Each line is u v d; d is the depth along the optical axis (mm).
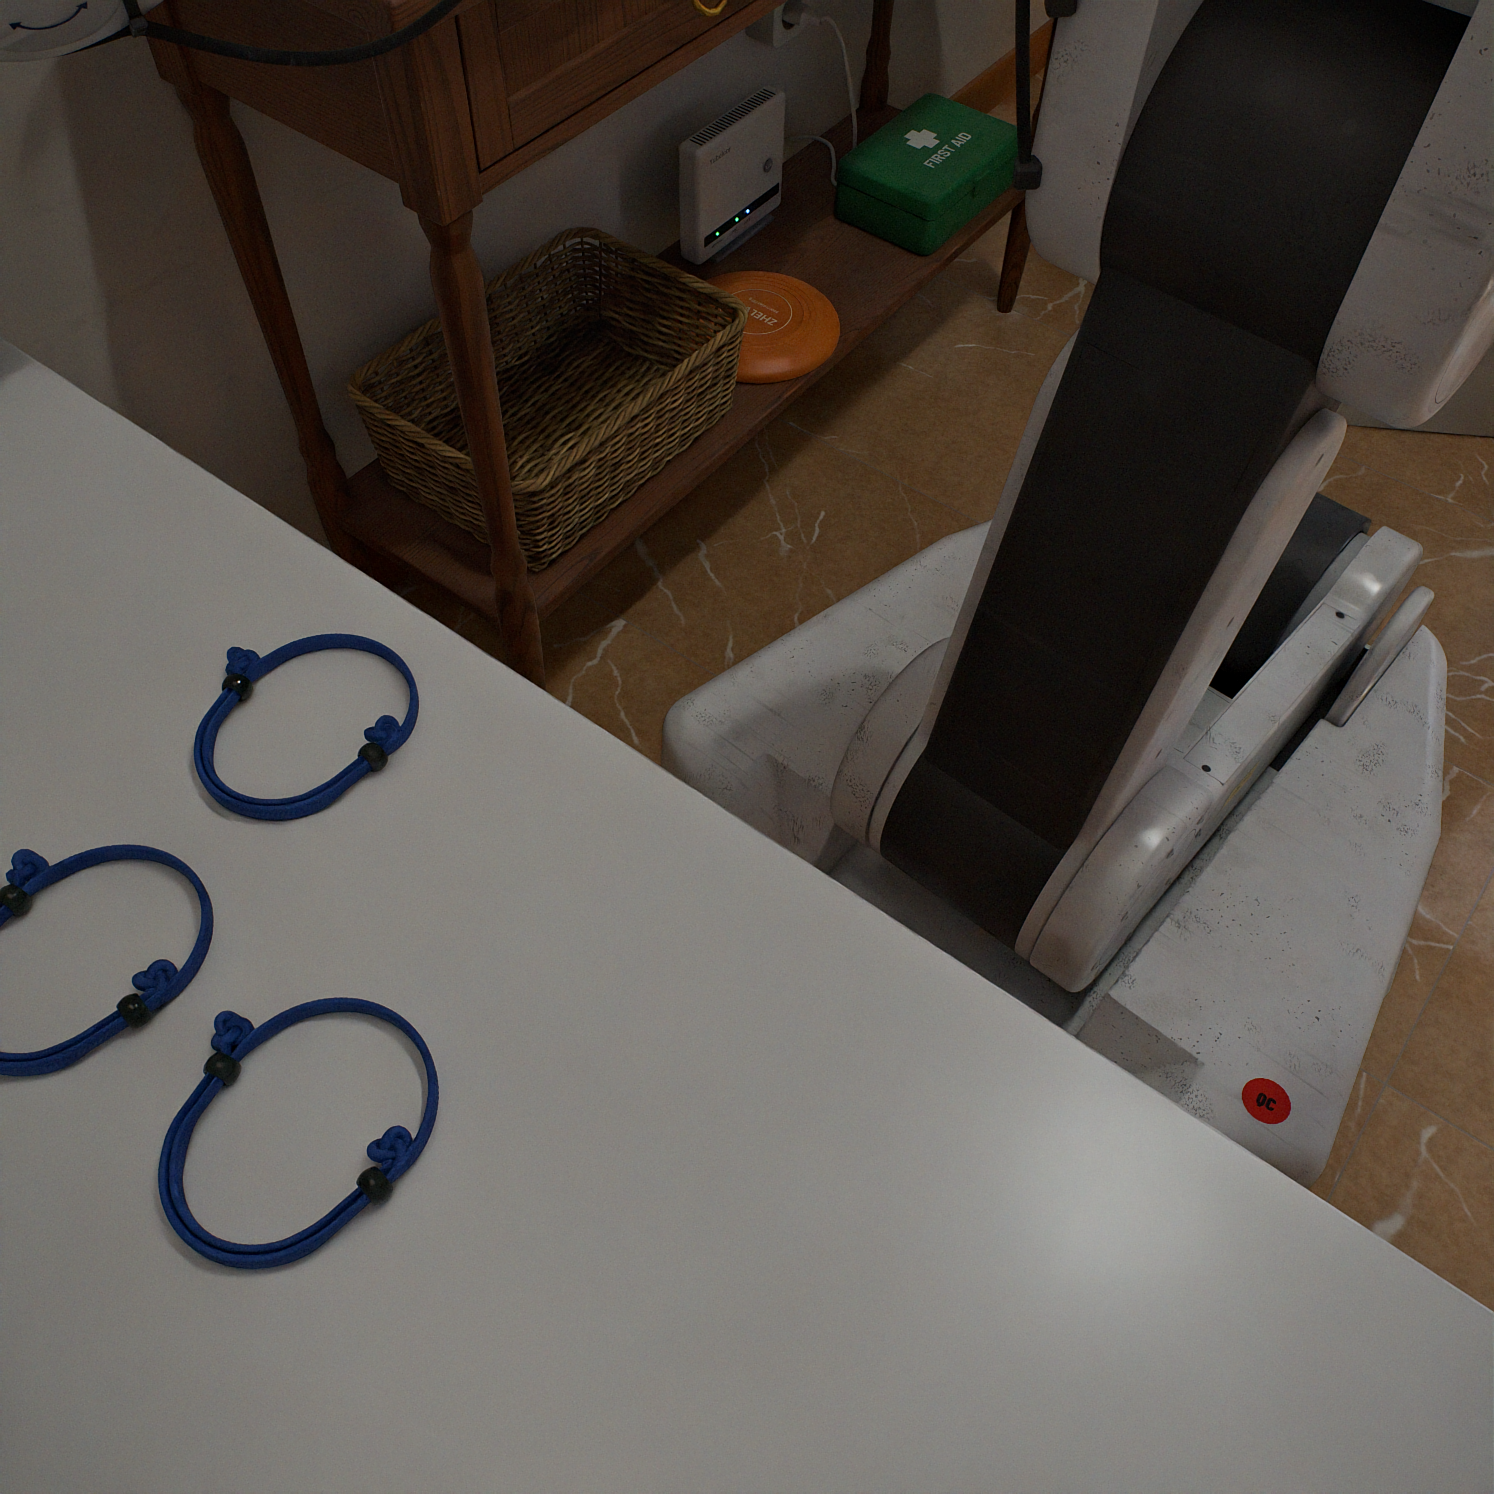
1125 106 545
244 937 419
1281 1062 853
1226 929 908
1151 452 636
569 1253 366
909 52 1954
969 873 828
